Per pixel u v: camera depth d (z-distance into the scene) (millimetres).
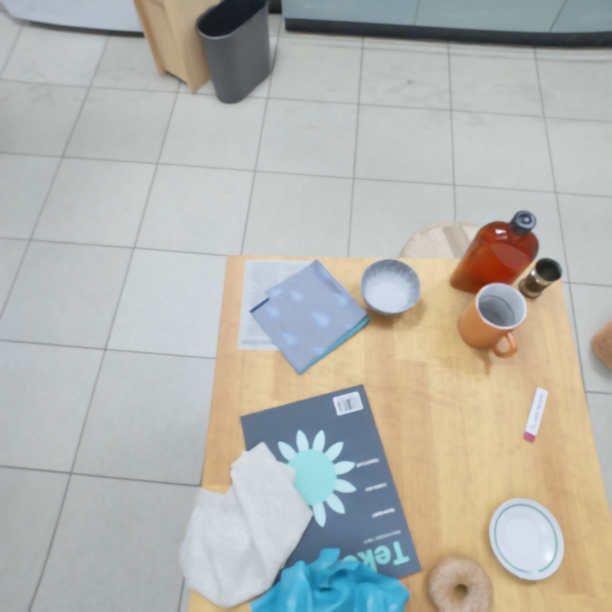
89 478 1397
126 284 1655
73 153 1892
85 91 2030
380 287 820
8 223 1758
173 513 1359
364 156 1885
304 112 1979
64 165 1868
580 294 1638
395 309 799
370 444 714
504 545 656
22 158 1882
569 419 734
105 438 1443
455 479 699
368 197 1805
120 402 1488
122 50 2133
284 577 612
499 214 1772
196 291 1644
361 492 687
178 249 1712
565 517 678
